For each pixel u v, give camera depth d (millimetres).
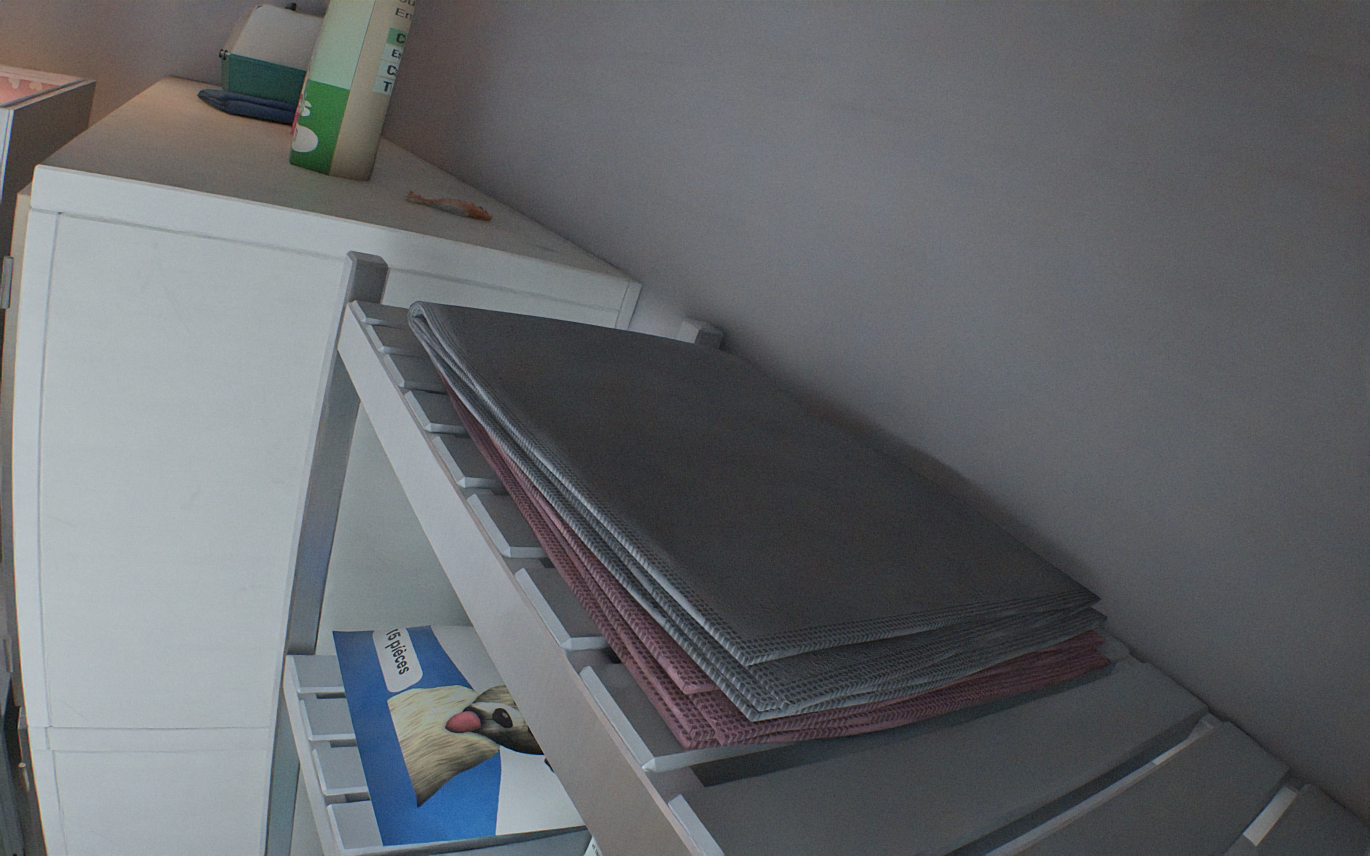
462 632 718
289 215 724
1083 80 509
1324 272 371
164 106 1353
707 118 886
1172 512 443
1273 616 382
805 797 241
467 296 854
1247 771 333
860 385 671
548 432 399
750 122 822
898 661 296
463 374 450
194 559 816
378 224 781
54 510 713
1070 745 316
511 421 396
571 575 323
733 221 831
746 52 837
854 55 702
